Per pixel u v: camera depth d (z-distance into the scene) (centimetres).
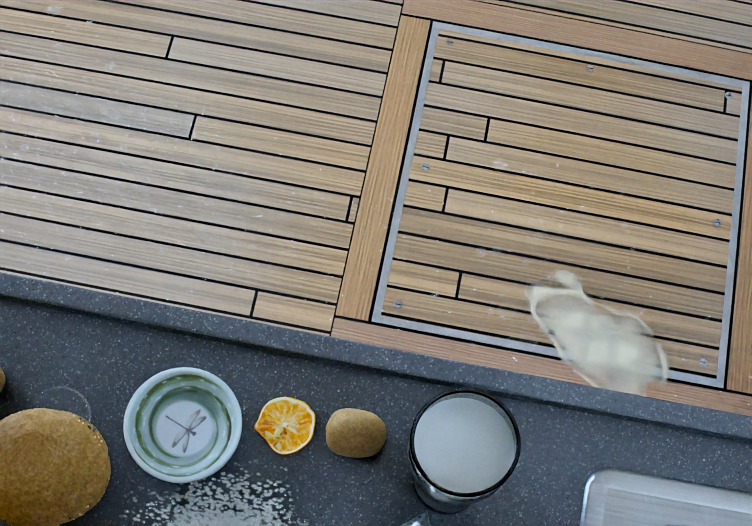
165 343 102.5
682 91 217.6
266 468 98.9
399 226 206.5
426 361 101.0
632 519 98.0
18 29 218.4
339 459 99.3
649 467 99.8
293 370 101.9
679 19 223.1
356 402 101.1
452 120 214.0
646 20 222.8
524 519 98.0
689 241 207.0
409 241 205.5
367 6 222.0
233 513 97.5
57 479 92.8
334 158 210.7
